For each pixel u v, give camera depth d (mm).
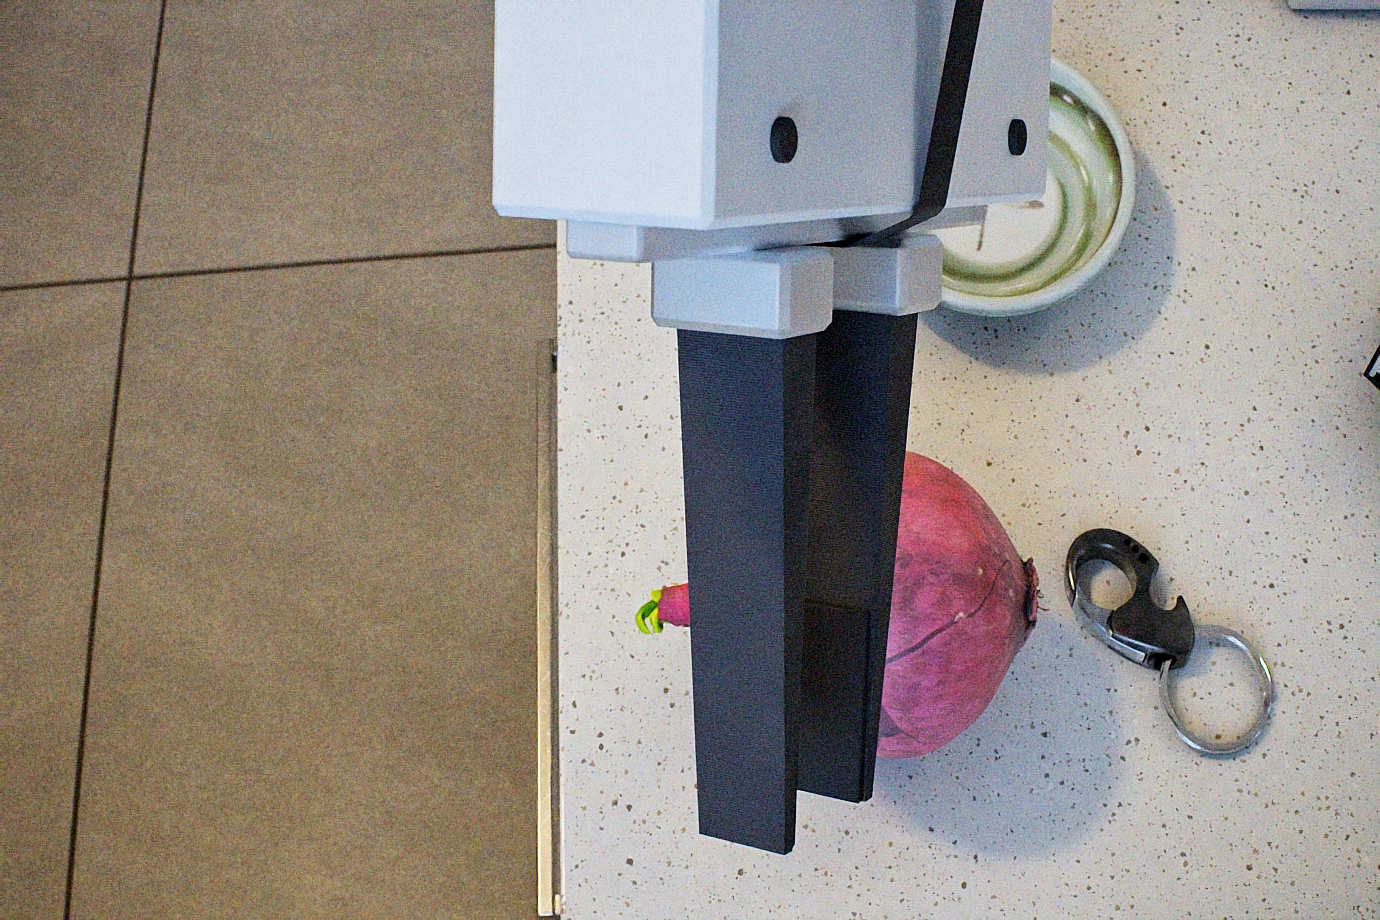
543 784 668
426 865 1505
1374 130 668
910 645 526
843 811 572
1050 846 564
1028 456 620
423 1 1882
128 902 1504
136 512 1655
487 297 1729
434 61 1849
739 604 338
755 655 338
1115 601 596
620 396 637
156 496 1661
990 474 618
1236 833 561
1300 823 561
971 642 530
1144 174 664
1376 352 603
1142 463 616
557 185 293
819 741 372
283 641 1595
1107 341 636
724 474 334
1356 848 557
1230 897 553
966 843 566
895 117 330
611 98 287
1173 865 559
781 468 328
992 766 575
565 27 289
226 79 1856
